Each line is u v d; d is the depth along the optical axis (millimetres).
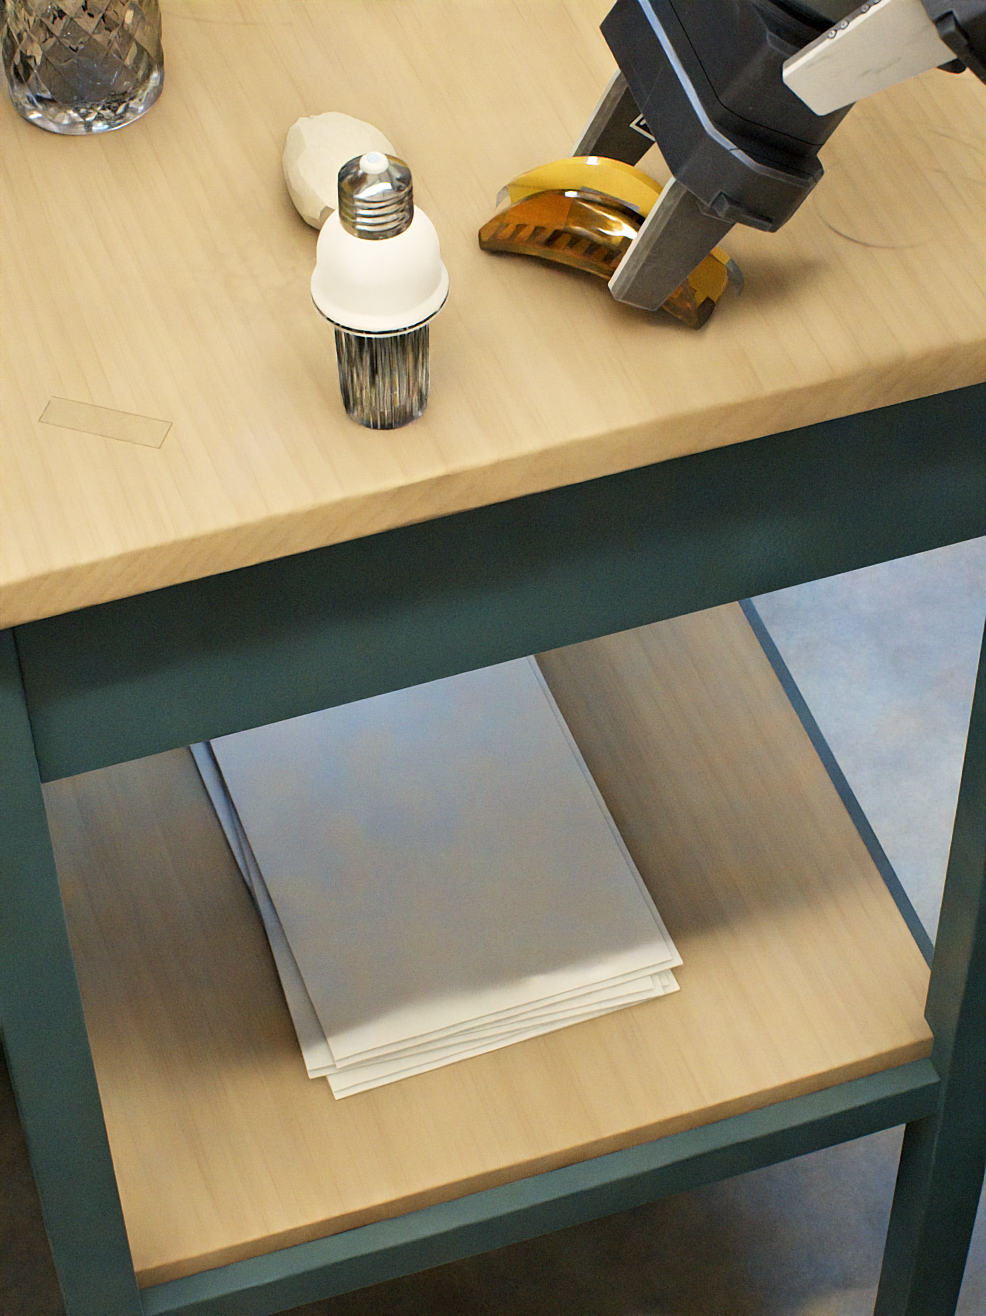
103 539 1128
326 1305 1900
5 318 1206
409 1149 1572
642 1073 1601
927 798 2154
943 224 1236
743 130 1118
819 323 1198
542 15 1327
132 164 1265
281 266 1223
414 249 1101
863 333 1194
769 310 1203
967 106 1285
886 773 2168
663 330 1196
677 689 1769
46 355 1191
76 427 1165
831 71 989
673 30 1144
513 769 1721
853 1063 1605
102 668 1193
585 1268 1915
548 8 1330
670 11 1147
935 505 1285
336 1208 1550
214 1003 1632
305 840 1690
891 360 1186
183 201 1249
